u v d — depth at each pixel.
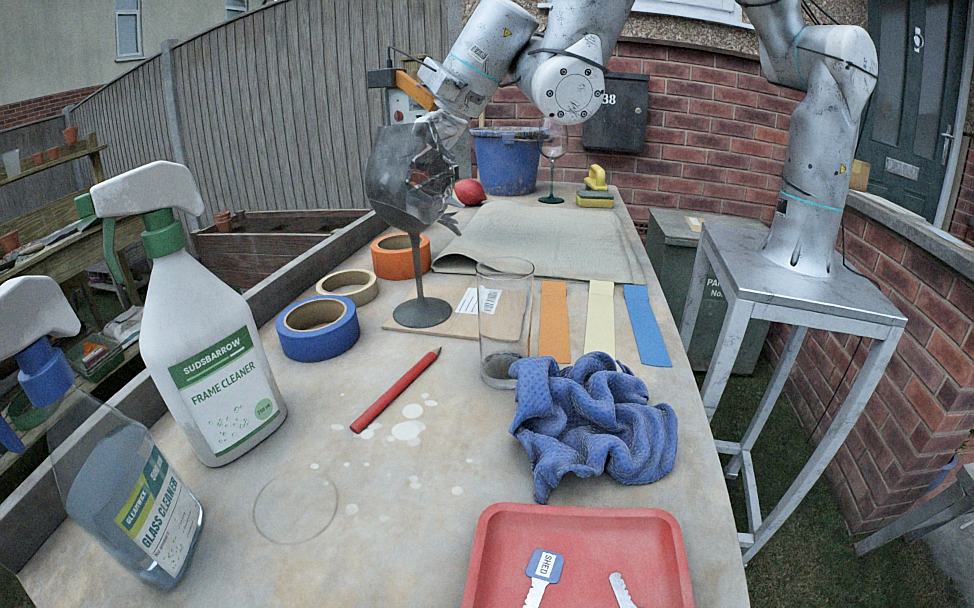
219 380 0.267
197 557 0.204
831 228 0.483
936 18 1.026
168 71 1.855
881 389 0.791
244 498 0.259
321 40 1.669
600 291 0.560
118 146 2.278
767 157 1.465
